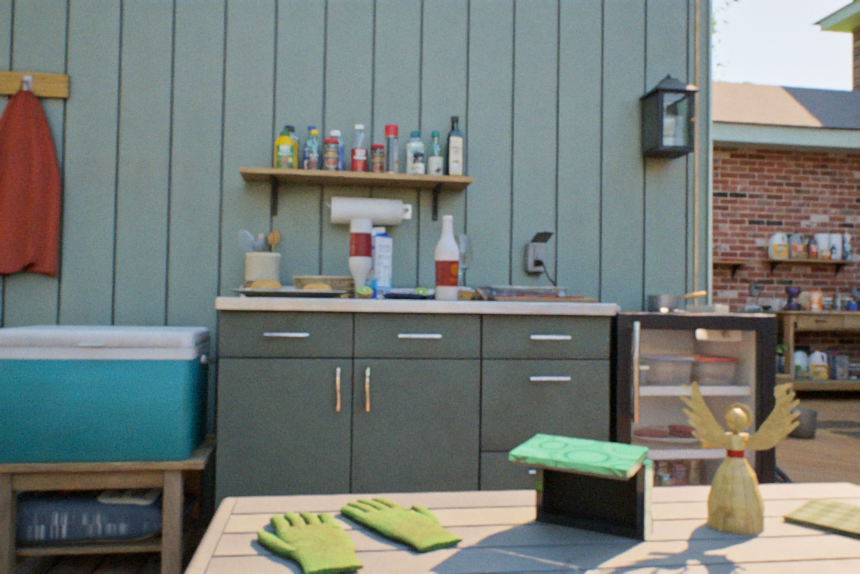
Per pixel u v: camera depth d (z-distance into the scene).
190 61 2.778
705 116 3.096
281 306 2.178
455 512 1.055
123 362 2.122
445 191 2.916
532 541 0.932
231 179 2.790
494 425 2.303
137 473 2.137
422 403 2.270
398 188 2.887
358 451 2.236
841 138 7.160
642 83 3.056
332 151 2.713
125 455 2.121
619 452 0.930
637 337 2.351
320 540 0.882
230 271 2.780
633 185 3.038
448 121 2.925
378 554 0.874
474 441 2.292
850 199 7.539
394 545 0.907
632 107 3.047
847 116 7.831
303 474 2.209
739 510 0.975
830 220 7.496
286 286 2.790
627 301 3.021
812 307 6.808
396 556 0.868
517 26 2.979
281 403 2.205
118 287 2.717
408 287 2.883
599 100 3.025
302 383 2.216
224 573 0.805
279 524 0.949
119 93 2.747
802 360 6.793
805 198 7.460
